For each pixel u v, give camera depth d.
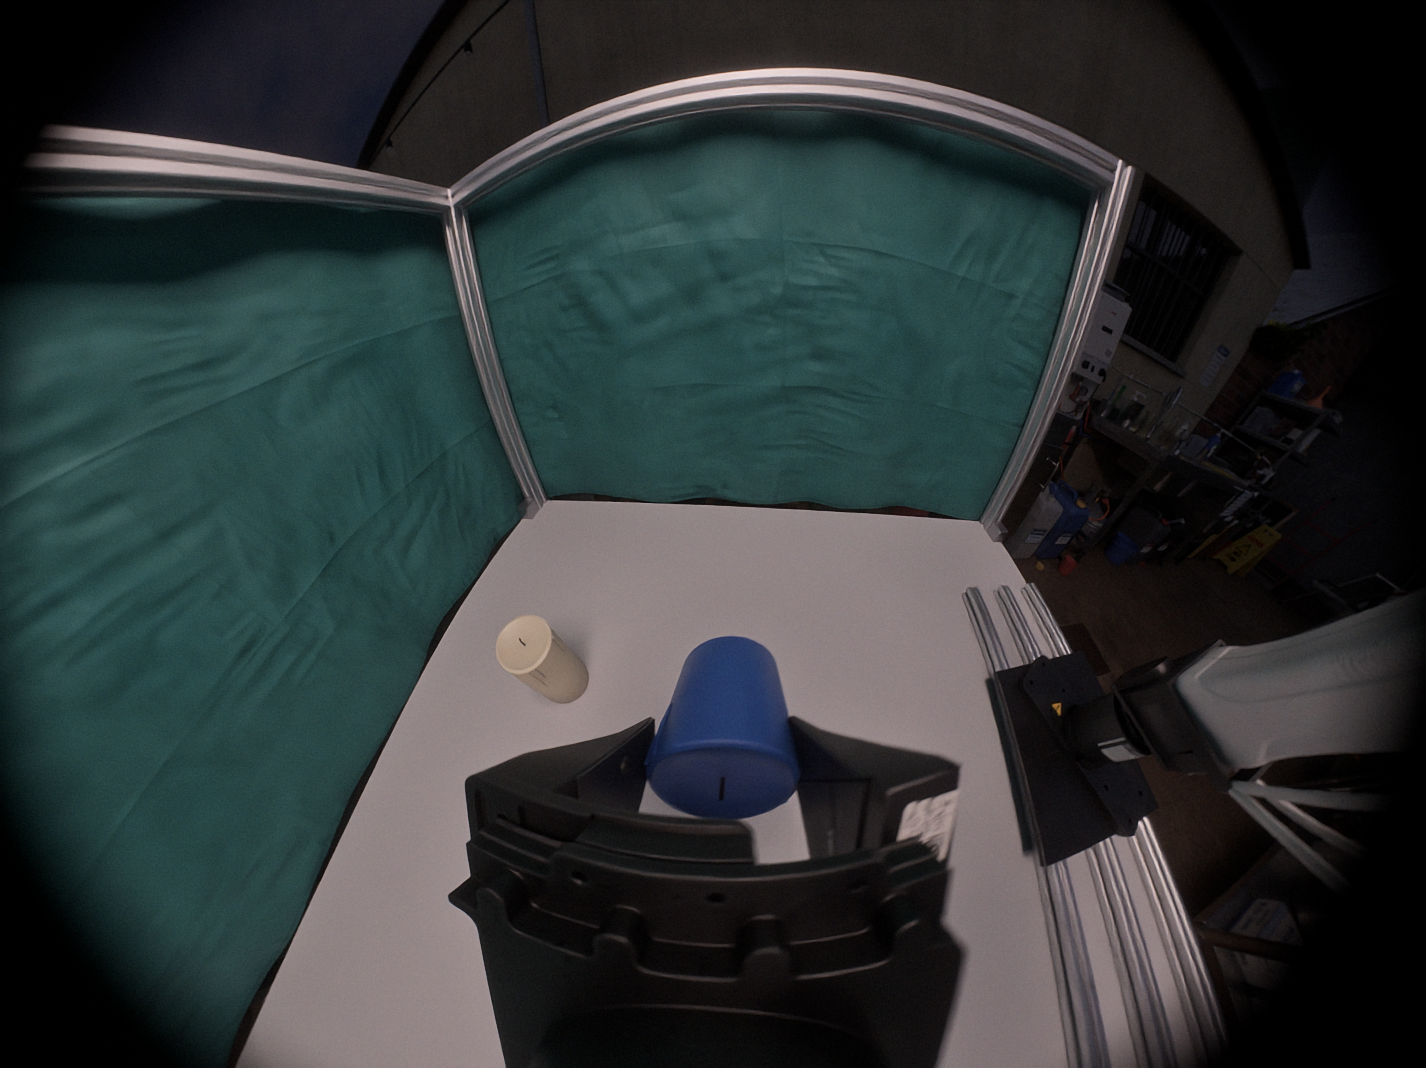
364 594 0.195
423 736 0.186
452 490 0.342
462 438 0.345
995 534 0.327
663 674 0.271
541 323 0.327
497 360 0.345
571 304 0.302
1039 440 0.226
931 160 0.094
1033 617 0.215
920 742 0.168
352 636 0.165
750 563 0.375
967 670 0.205
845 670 0.248
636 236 0.231
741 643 0.154
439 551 0.317
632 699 0.251
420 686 0.235
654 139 0.141
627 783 0.068
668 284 0.276
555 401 0.416
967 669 0.205
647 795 0.175
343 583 0.168
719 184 0.175
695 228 0.221
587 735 0.220
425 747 0.176
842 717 0.211
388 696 0.191
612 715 0.237
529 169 0.150
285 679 0.082
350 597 0.174
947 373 0.267
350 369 0.148
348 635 0.160
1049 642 0.177
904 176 0.118
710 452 0.432
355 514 0.190
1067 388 0.653
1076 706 0.094
